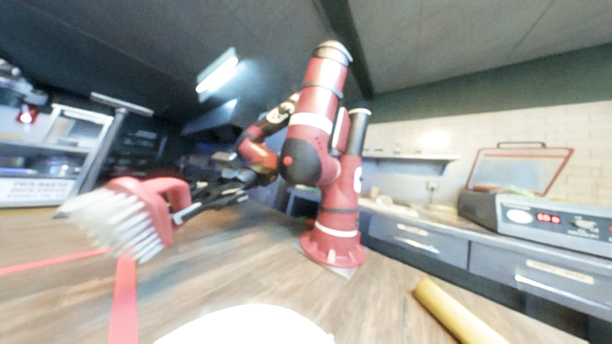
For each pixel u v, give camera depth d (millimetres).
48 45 1639
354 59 1160
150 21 1157
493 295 879
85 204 118
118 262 266
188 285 239
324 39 1101
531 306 759
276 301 232
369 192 1433
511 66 1086
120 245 159
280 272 300
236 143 432
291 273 301
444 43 1006
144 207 139
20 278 211
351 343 188
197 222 480
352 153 432
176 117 3941
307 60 1327
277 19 1003
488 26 871
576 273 432
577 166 825
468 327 204
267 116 446
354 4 856
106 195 123
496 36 918
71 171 1255
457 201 1070
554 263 456
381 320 225
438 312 238
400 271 364
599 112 828
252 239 419
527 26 844
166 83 2131
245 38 1189
